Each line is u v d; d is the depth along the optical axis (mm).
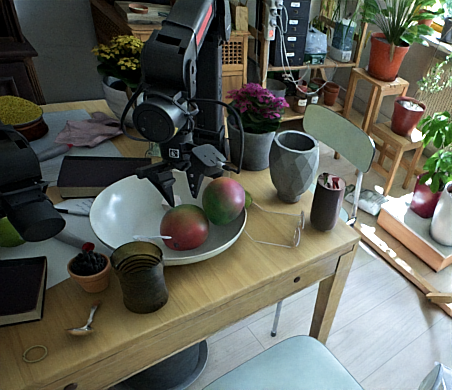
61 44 2147
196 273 798
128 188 854
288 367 1008
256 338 1574
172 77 610
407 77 3043
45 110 1094
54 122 1061
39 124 973
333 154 2842
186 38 619
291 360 1026
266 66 2363
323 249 941
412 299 1941
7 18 1639
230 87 2304
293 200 1044
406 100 2393
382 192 2568
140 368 742
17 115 929
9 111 921
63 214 832
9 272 671
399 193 2657
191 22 650
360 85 3416
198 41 675
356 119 3389
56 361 610
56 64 2189
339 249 974
